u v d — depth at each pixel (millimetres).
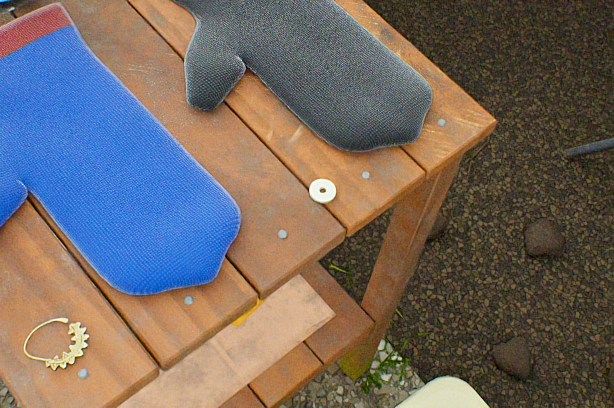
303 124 732
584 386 1338
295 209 686
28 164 669
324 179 698
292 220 680
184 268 629
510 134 1588
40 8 760
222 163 702
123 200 660
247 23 773
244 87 747
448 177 825
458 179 1522
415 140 720
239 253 660
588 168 1565
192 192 673
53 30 747
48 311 619
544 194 1524
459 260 1435
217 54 743
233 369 1049
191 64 736
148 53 756
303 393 1286
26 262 638
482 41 1706
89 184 666
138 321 622
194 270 629
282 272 655
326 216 686
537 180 1539
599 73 1693
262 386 1042
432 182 811
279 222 678
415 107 731
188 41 768
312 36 773
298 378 1052
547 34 1735
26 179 663
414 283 1403
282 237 670
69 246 650
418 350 1341
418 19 1720
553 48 1716
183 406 1019
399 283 1021
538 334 1377
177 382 1034
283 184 697
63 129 693
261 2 789
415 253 964
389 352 1335
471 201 1500
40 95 707
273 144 718
